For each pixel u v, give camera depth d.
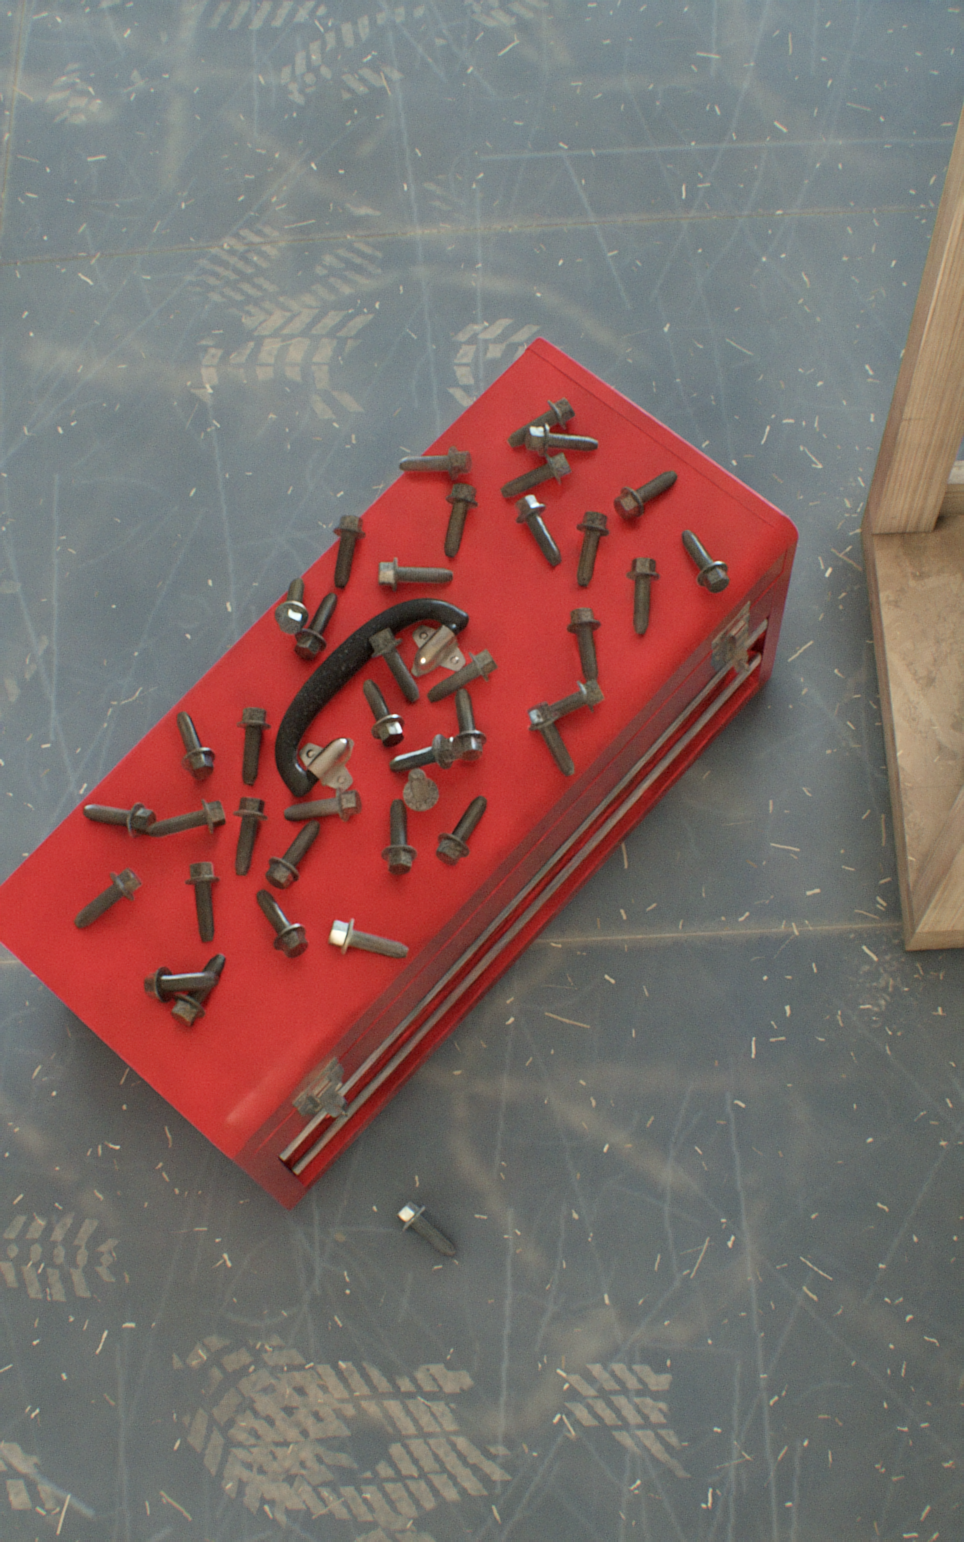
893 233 1.596
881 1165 1.343
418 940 1.178
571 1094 1.374
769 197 1.615
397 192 1.639
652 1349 1.311
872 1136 1.350
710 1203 1.342
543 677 1.225
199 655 1.505
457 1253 1.342
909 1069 1.364
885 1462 1.275
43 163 1.675
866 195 1.611
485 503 1.268
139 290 1.622
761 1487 1.275
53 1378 1.328
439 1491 1.288
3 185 1.670
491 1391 1.309
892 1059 1.368
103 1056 1.404
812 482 1.523
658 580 1.242
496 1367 1.314
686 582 1.241
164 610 1.520
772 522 1.250
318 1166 1.348
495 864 1.195
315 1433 1.306
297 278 1.616
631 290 1.592
